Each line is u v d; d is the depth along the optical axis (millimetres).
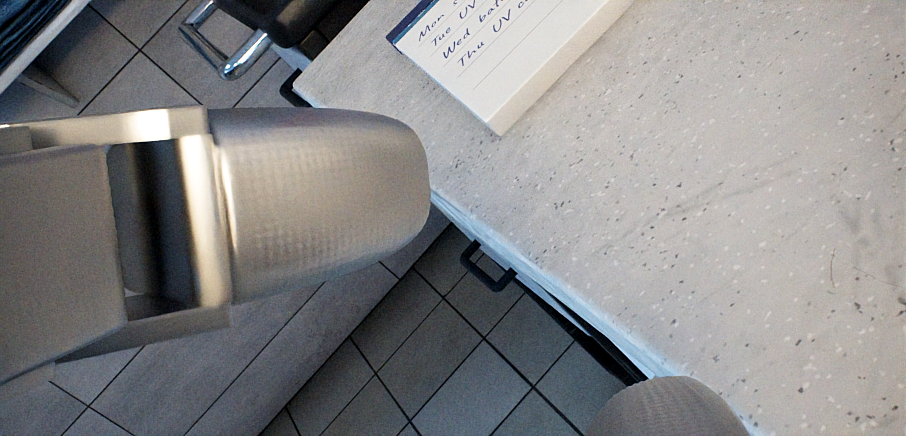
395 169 127
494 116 356
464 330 1887
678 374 230
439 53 426
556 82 359
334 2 796
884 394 190
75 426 1966
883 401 189
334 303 2120
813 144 248
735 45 299
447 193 359
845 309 209
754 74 283
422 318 2012
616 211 284
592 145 316
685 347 232
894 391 189
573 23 360
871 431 187
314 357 2137
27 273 90
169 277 119
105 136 108
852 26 268
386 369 1978
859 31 265
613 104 323
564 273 282
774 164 253
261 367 2093
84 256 97
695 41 315
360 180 123
